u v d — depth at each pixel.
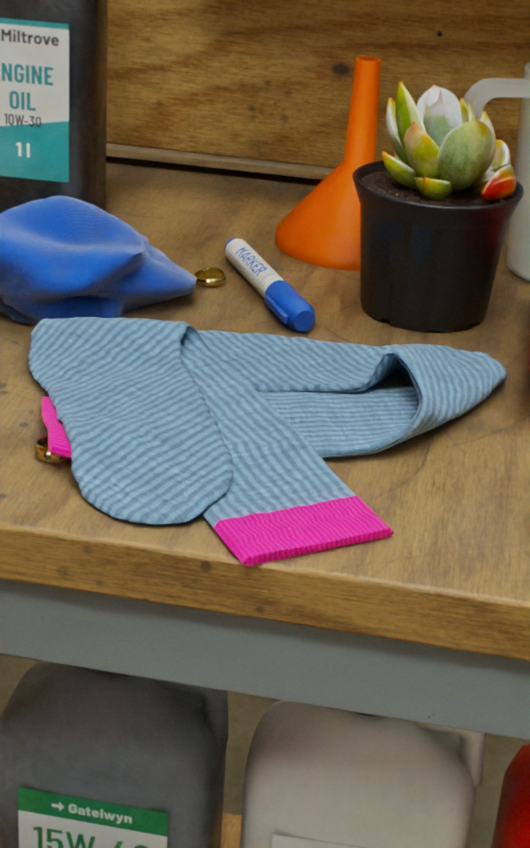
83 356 0.758
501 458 0.705
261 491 0.648
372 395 0.752
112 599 0.655
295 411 0.726
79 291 0.800
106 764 1.160
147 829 1.179
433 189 0.819
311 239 0.952
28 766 1.177
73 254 0.809
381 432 0.711
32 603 0.665
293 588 0.604
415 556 0.615
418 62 1.049
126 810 1.174
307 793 1.134
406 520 0.643
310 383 0.757
